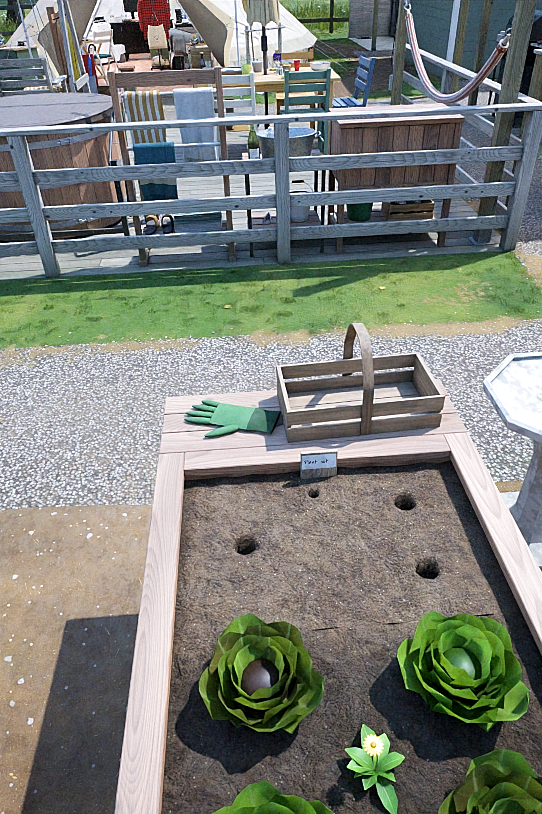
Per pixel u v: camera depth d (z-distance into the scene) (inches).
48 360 127.00
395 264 161.37
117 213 153.12
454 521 52.43
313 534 51.82
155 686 39.23
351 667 41.93
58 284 157.58
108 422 109.11
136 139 152.35
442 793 35.49
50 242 156.05
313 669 39.28
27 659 72.11
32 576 81.95
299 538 51.39
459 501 54.36
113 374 121.89
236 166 148.24
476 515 52.78
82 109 173.01
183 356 126.67
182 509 54.52
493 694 38.10
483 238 169.80
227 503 54.90
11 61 254.25
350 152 152.49
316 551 50.36
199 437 59.69
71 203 176.22
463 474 54.33
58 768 62.18
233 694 37.72
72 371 123.26
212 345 129.95
